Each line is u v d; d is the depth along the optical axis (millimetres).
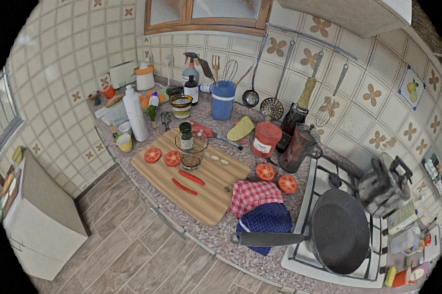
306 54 407
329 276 205
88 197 949
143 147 473
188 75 670
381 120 331
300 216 355
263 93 614
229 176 424
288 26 372
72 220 542
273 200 357
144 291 542
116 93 775
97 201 965
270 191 376
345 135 480
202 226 318
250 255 276
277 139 451
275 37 429
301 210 370
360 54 270
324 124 522
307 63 426
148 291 554
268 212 325
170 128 570
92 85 713
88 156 923
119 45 735
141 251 797
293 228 334
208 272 797
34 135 290
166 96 764
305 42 379
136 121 428
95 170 1045
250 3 437
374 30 121
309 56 405
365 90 331
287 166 470
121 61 849
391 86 235
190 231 303
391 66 195
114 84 791
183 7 573
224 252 276
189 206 337
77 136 748
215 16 562
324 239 259
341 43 296
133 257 734
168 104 714
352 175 475
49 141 462
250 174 459
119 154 428
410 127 221
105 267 552
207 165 442
